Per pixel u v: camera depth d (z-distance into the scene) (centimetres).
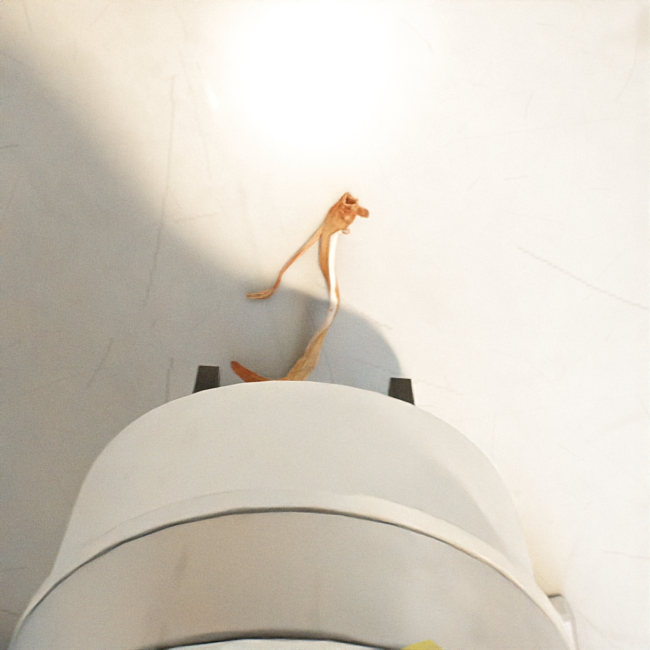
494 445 25.6
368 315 25.0
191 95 23.9
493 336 25.0
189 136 24.1
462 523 14.3
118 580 11.2
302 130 24.0
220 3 23.4
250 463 14.5
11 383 25.7
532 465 25.7
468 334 25.0
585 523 26.0
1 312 25.3
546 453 25.6
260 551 10.9
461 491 15.1
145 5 23.5
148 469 15.1
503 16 23.2
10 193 24.6
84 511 15.3
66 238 24.8
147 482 14.8
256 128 24.0
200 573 10.7
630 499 25.8
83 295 25.1
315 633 9.9
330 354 25.2
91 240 24.8
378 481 14.4
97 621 10.7
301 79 23.7
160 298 25.0
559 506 25.9
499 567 12.0
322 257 24.3
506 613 11.3
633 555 26.1
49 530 26.5
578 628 26.7
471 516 14.7
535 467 25.7
